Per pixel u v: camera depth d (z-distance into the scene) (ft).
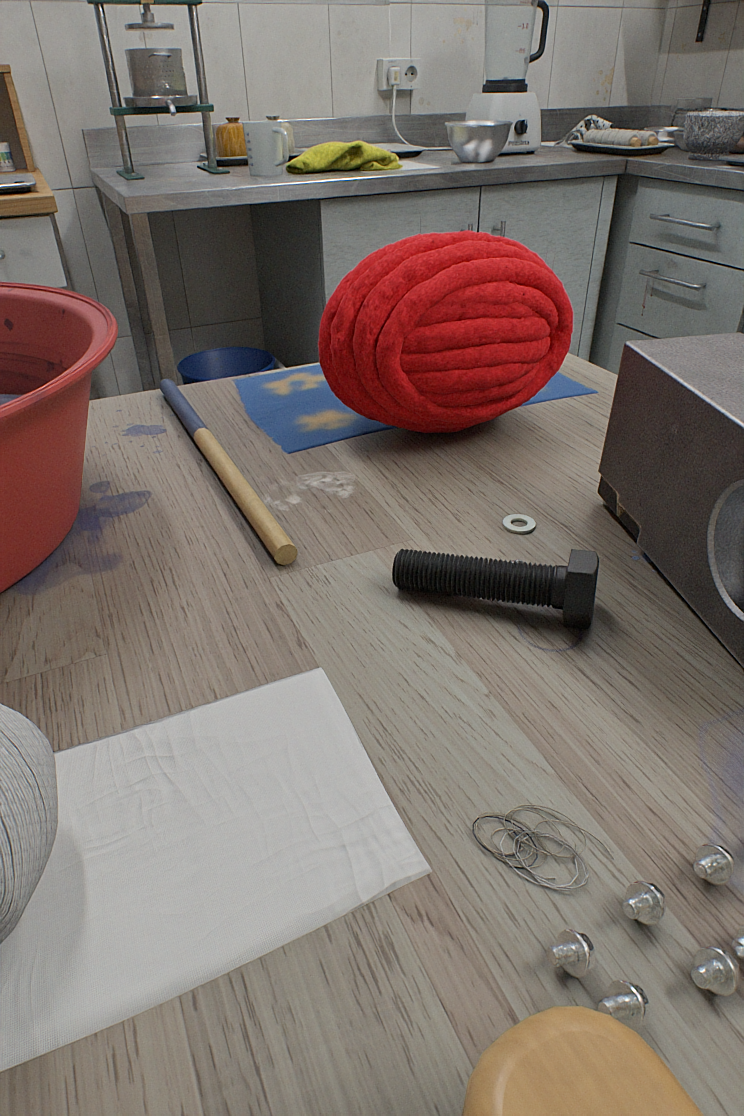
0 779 0.676
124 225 6.367
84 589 1.259
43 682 1.065
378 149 5.294
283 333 6.713
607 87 7.586
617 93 7.669
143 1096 0.626
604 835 0.833
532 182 5.698
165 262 6.667
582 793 0.883
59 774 0.917
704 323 5.663
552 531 1.390
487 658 1.091
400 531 1.400
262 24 6.016
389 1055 0.649
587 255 6.275
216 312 7.103
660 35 7.531
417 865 0.799
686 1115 0.476
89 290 6.520
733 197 5.154
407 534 1.390
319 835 0.833
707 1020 0.667
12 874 0.654
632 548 1.335
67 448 1.255
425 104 6.905
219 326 7.187
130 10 5.604
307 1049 0.654
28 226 4.415
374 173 5.238
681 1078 0.629
